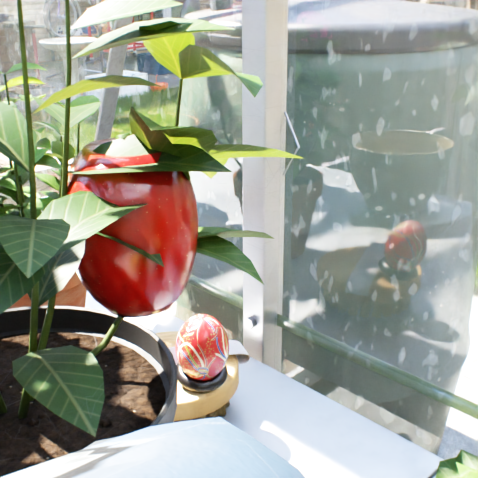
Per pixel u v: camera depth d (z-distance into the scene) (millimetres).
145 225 330
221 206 889
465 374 2152
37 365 299
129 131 5083
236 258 384
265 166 634
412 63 799
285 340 909
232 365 598
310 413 601
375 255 852
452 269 916
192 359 537
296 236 845
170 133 326
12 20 8352
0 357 413
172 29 320
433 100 819
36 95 6945
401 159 823
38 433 345
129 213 327
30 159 262
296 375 924
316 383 923
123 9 321
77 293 667
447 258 899
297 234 843
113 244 330
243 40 609
